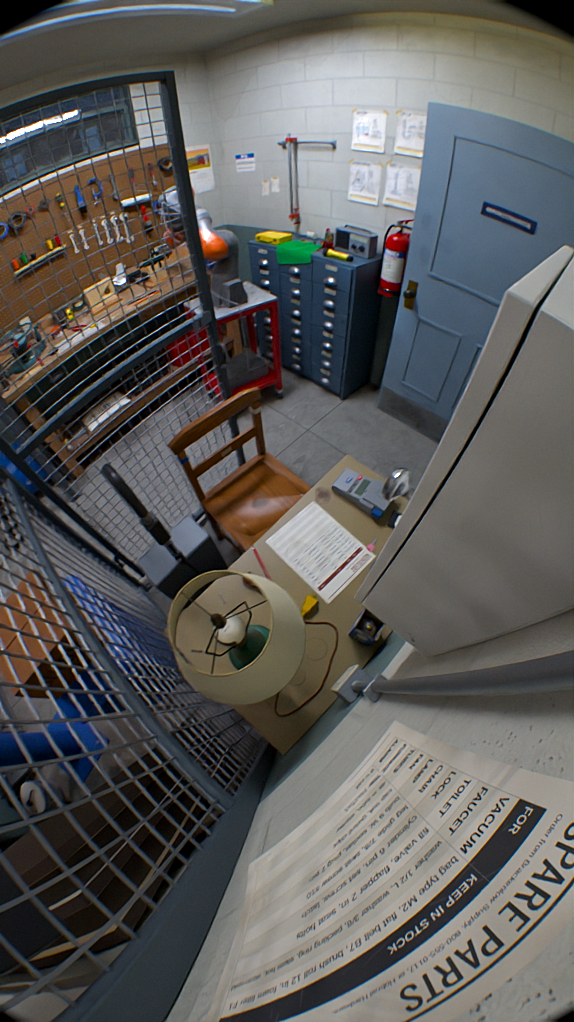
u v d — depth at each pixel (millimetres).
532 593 174
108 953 124
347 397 2413
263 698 582
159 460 2193
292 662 582
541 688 112
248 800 458
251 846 289
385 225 1421
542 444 114
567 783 68
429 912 61
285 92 872
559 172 493
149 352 994
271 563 1007
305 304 1906
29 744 974
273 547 1030
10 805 1062
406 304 1560
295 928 95
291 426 2283
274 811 365
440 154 760
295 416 2329
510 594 192
